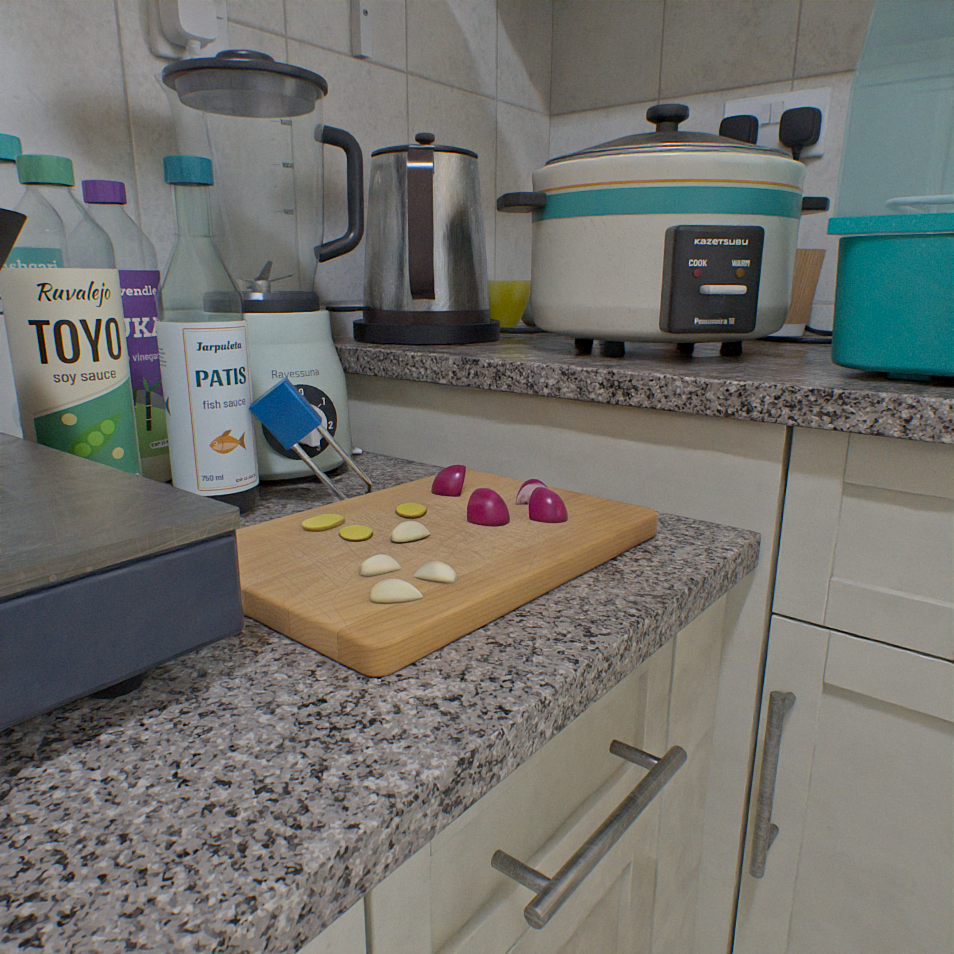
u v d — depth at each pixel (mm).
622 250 666
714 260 636
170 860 260
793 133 1015
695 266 635
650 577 507
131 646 326
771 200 660
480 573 460
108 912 239
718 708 658
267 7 840
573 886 382
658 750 568
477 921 406
